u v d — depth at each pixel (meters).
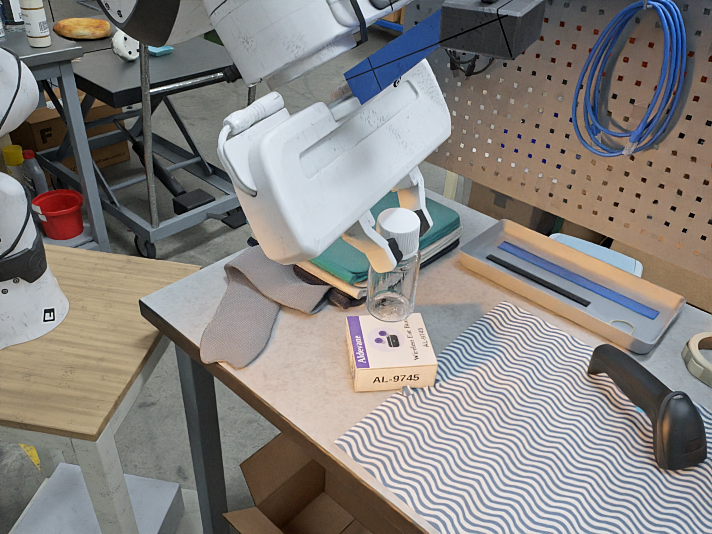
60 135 2.888
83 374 0.859
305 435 0.697
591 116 0.840
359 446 0.686
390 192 1.082
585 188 0.936
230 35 0.359
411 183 0.436
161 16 0.391
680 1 0.753
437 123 0.455
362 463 0.668
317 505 1.403
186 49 2.399
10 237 0.832
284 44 0.347
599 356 0.770
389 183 0.403
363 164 0.386
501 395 0.763
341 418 0.719
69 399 0.820
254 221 0.350
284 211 0.333
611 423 0.737
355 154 0.382
